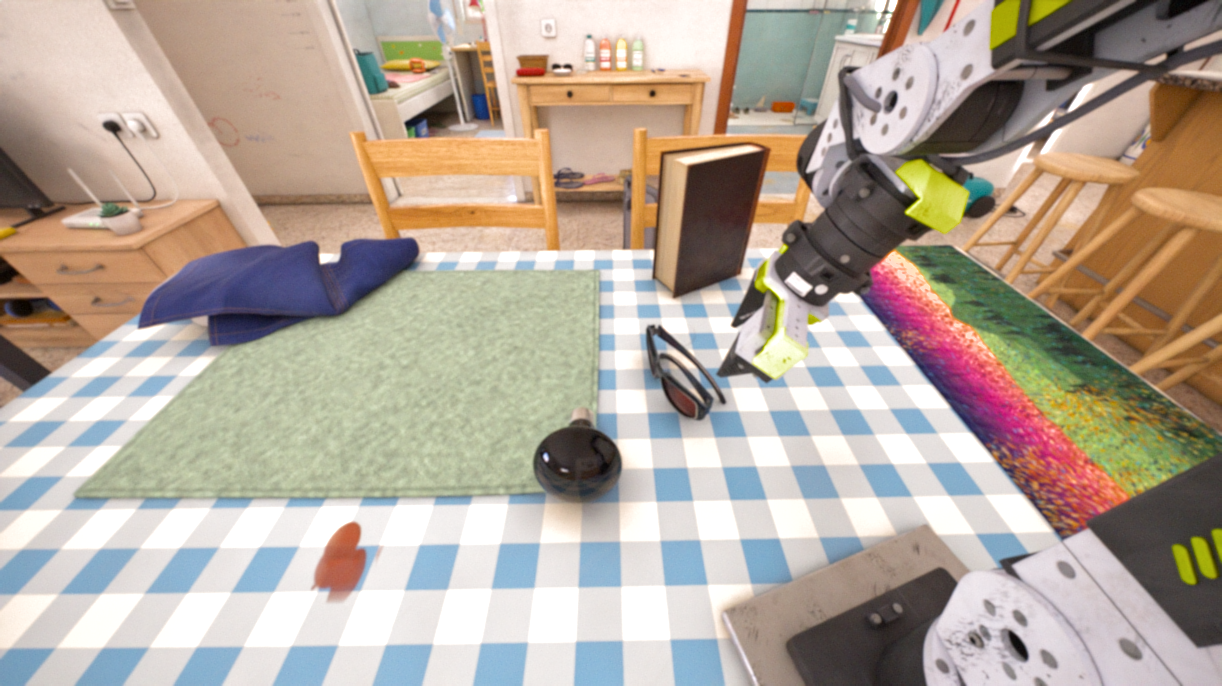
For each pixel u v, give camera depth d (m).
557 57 2.292
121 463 0.394
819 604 0.294
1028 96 0.204
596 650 0.282
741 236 0.611
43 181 1.549
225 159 1.590
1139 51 0.162
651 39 2.243
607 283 0.650
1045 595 0.159
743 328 0.327
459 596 0.308
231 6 2.113
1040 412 0.442
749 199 0.572
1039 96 0.199
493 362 0.504
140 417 0.443
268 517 0.356
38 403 0.459
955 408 0.447
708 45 2.265
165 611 0.301
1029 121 0.204
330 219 2.633
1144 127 3.269
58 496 0.371
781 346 0.272
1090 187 3.035
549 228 0.856
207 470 0.388
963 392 0.465
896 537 0.330
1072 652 0.146
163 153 1.490
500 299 0.610
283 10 2.129
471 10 4.552
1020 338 0.539
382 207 0.825
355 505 0.365
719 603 0.304
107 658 0.279
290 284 0.548
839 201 0.282
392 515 0.357
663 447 0.411
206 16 2.139
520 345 0.528
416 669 0.274
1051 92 0.194
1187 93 1.419
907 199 0.248
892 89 0.221
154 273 1.395
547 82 2.087
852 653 0.259
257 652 0.282
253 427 0.427
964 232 2.445
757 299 0.404
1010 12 0.158
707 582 0.315
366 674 0.272
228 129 2.508
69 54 1.283
